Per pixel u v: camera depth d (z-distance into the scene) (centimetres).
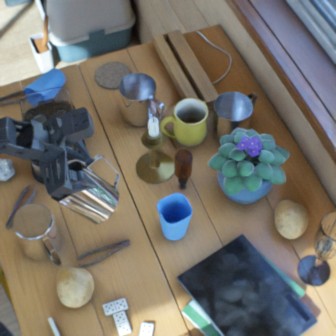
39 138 95.2
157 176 133.9
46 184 99.5
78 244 125.2
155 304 117.4
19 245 125.1
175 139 140.7
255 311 114.0
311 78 125.0
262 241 125.2
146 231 127.7
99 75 151.8
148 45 158.8
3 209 130.2
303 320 112.7
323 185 133.2
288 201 124.0
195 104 136.4
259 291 116.4
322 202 130.5
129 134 141.7
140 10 247.0
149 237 126.3
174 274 121.2
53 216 129.2
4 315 126.3
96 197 109.4
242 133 124.8
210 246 124.7
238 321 112.9
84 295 114.2
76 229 127.3
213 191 132.5
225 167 121.6
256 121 143.7
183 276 118.5
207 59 155.7
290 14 136.8
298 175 134.7
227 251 121.6
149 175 134.1
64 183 96.6
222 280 117.9
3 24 274.3
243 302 115.1
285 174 134.9
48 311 116.6
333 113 119.4
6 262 122.8
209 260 120.5
